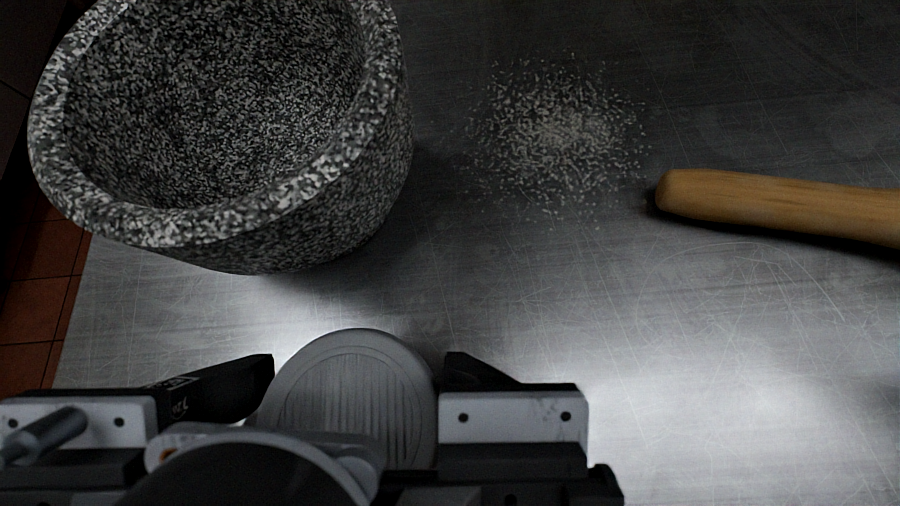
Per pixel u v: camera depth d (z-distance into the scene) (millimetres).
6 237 1249
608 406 193
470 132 251
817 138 233
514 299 214
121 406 106
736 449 183
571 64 263
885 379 189
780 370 193
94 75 164
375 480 86
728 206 197
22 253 1225
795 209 191
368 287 222
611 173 235
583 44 268
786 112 240
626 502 179
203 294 227
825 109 239
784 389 190
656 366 198
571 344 204
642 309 207
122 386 213
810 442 182
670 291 209
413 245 228
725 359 196
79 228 1241
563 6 281
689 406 191
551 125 249
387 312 216
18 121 1177
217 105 216
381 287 221
